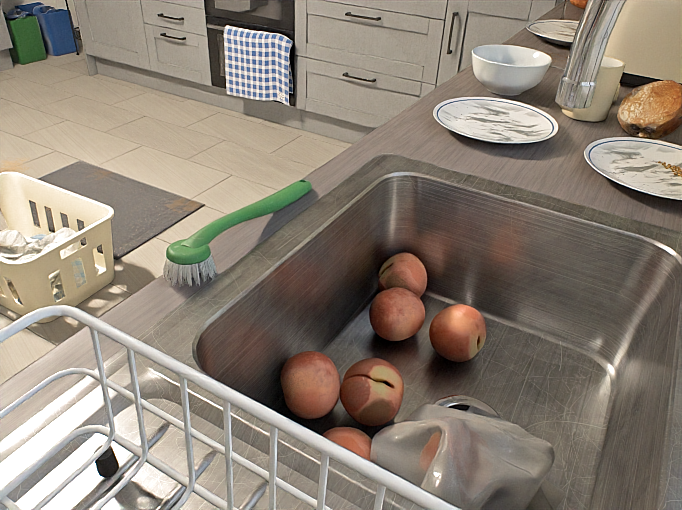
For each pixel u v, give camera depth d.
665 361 0.516
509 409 0.665
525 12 2.272
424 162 0.793
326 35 2.791
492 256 0.764
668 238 0.654
